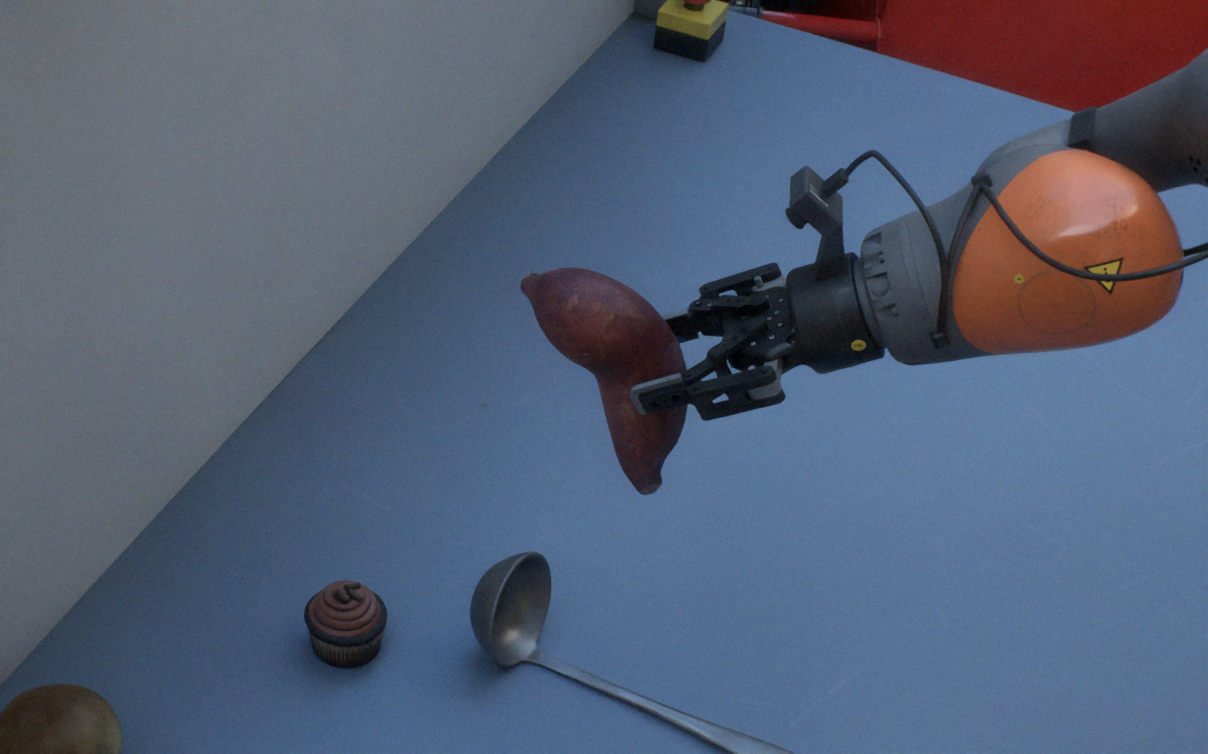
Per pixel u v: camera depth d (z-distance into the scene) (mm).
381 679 1498
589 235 2015
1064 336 1220
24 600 1442
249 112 1537
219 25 1441
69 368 1398
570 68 2264
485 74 2009
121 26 1309
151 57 1362
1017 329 1223
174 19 1374
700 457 1750
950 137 2257
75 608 1521
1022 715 1533
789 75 2334
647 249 2005
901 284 1238
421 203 1960
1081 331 1214
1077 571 1677
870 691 1540
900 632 1597
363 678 1497
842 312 1263
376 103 1769
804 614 1603
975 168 2207
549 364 1836
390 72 1776
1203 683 1579
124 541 1573
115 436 1501
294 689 1480
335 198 1754
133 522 1578
